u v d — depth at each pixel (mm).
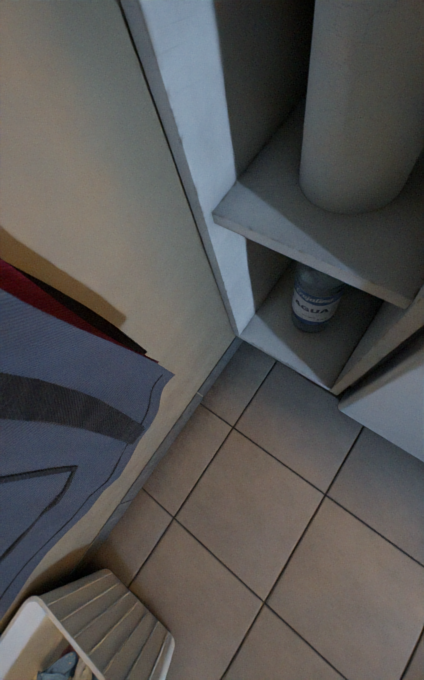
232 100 281
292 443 703
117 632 529
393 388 386
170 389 575
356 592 588
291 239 312
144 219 296
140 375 239
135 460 614
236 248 448
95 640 485
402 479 638
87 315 220
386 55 186
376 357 373
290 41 307
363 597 584
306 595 601
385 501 630
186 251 384
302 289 510
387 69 192
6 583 216
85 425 187
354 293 678
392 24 173
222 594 628
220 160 311
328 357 639
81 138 208
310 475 673
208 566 650
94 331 204
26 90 171
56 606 496
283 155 355
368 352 375
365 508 633
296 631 587
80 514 256
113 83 207
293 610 597
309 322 604
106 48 193
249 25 252
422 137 244
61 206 221
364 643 561
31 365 143
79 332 155
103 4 180
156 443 668
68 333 149
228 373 790
